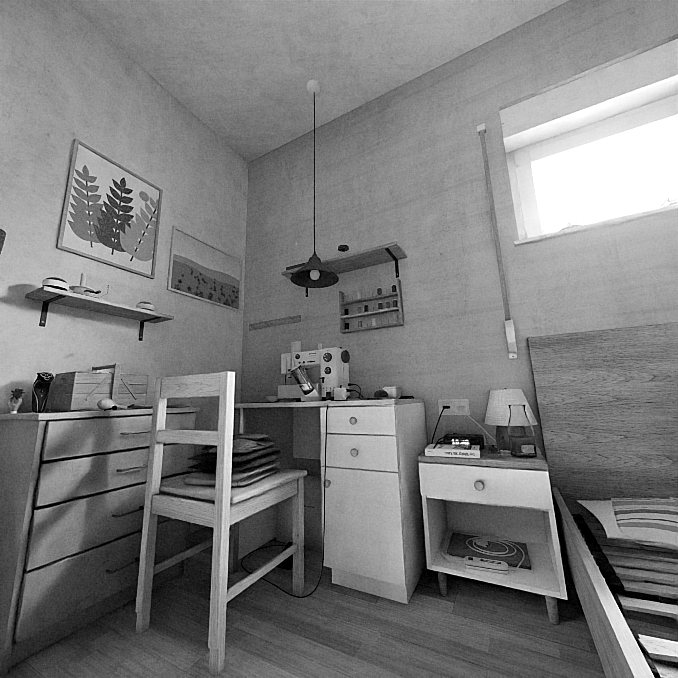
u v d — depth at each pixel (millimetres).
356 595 1218
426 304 1768
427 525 1231
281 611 1138
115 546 1164
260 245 2485
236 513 1011
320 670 885
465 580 1295
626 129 1561
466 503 1501
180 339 1946
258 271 2448
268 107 2220
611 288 1382
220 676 875
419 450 1491
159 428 1179
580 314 1421
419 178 1915
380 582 1214
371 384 1848
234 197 2519
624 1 1539
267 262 2417
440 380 1665
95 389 1328
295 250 2300
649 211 1339
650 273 1327
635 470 1224
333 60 1925
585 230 1454
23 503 991
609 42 1541
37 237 1387
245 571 1414
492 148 1732
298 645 978
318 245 2205
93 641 1020
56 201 1465
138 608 1059
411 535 1243
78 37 1633
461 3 1663
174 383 1166
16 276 1311
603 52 1547
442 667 883
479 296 1640
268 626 1064
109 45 1772
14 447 1089
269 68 1960
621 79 1513
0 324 1252
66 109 1546
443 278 1745
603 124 1627
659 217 1343
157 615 1136
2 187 1305
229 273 2362
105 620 1118
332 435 1358
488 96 1790
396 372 1787
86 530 1093
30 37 1451
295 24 1735
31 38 1454
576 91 1599
